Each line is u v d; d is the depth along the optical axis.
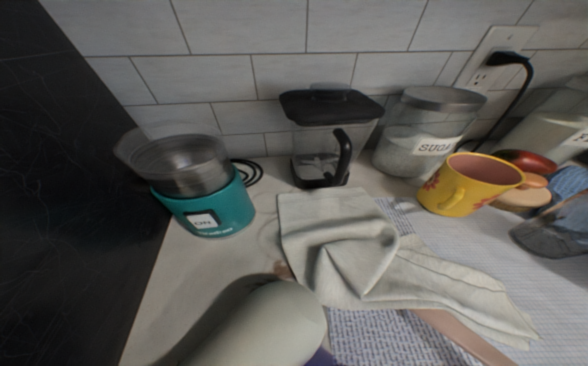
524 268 0.249
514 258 0.259
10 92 0.126
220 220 0.232
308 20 0.252
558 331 0.199
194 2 0.224
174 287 0.230
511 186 0.234
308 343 0.143
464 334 0.167
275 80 0.308
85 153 0.170
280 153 0.440
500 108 0.422
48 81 0.150
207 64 0.277
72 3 0.212
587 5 0.283
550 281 0.237
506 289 0.229
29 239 0.123
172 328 0.200
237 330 0.148
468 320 0.190
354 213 0.305
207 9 0.230
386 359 0.182
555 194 0.306
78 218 0.155
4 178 0.116
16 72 0.131
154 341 0.192
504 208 0.319
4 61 0.125
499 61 0.308
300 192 0.350
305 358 0.143
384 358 0.183
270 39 0.263
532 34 0.301
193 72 0.283
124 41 0.244
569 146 0.345
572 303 0.219
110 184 0.191
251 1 0.230
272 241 0.278
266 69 0.293
